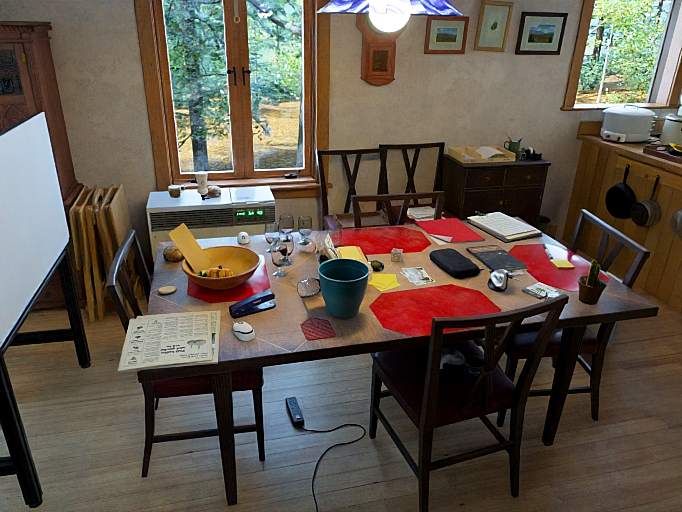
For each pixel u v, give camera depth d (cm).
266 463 222.4
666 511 205.1
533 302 200.4
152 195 334.2
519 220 282.0
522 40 375.0
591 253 422.9
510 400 197.9
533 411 255.7
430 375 171.6
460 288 208.9
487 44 370.2
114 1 307.2
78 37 310.1
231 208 331.7
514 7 366.0
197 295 198.9
